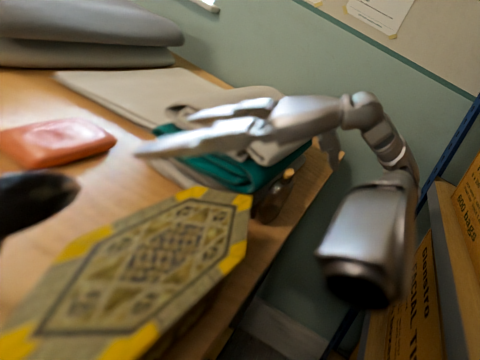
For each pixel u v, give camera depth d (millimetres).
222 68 564
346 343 578
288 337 572
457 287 259
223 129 156
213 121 188
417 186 298
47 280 132
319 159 456
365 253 106
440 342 280
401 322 383
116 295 139
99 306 133
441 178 514
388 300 113
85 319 126
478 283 281
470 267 300
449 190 479
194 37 565
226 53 561
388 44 533
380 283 105
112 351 122
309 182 384
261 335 576
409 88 535
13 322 115
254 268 232
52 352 113
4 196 126
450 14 520
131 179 249
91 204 213
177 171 271
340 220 134
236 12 554
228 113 192
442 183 493
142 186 248
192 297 155
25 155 209
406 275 119
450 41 523
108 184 234
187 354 164
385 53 535
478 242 319
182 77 454
